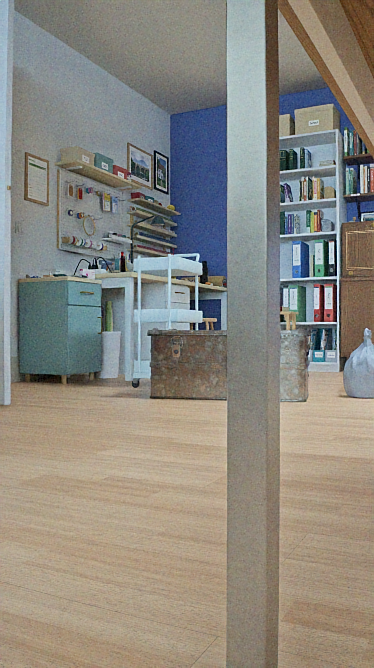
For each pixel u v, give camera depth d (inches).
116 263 195.14
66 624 26.82
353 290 190.21
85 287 157.37
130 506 45.58
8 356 106.33
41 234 167.18
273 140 16.08
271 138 15.93
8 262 106.28
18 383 153.26
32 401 113.96
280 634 25.93
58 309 152.10
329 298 196.21
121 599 29.48
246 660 15.85
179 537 38.64
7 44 105.27
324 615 27.66
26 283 156.82
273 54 16.14
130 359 162.07
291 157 205.17
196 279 154.08
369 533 39.10
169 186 235.85
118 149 202.58
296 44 176.51
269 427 15.75
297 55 183.82
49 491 49.74
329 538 38.26
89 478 54.29
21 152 159.49
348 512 43.79
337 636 25.66
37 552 35.80
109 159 184.40
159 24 164.88
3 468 57.98
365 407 104.46
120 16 160.33
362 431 79.43
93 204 187.11
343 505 45.59
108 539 38.22
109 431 80.01
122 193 202.17
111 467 58.76
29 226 162.66
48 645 24.92
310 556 35.18
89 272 163.39
